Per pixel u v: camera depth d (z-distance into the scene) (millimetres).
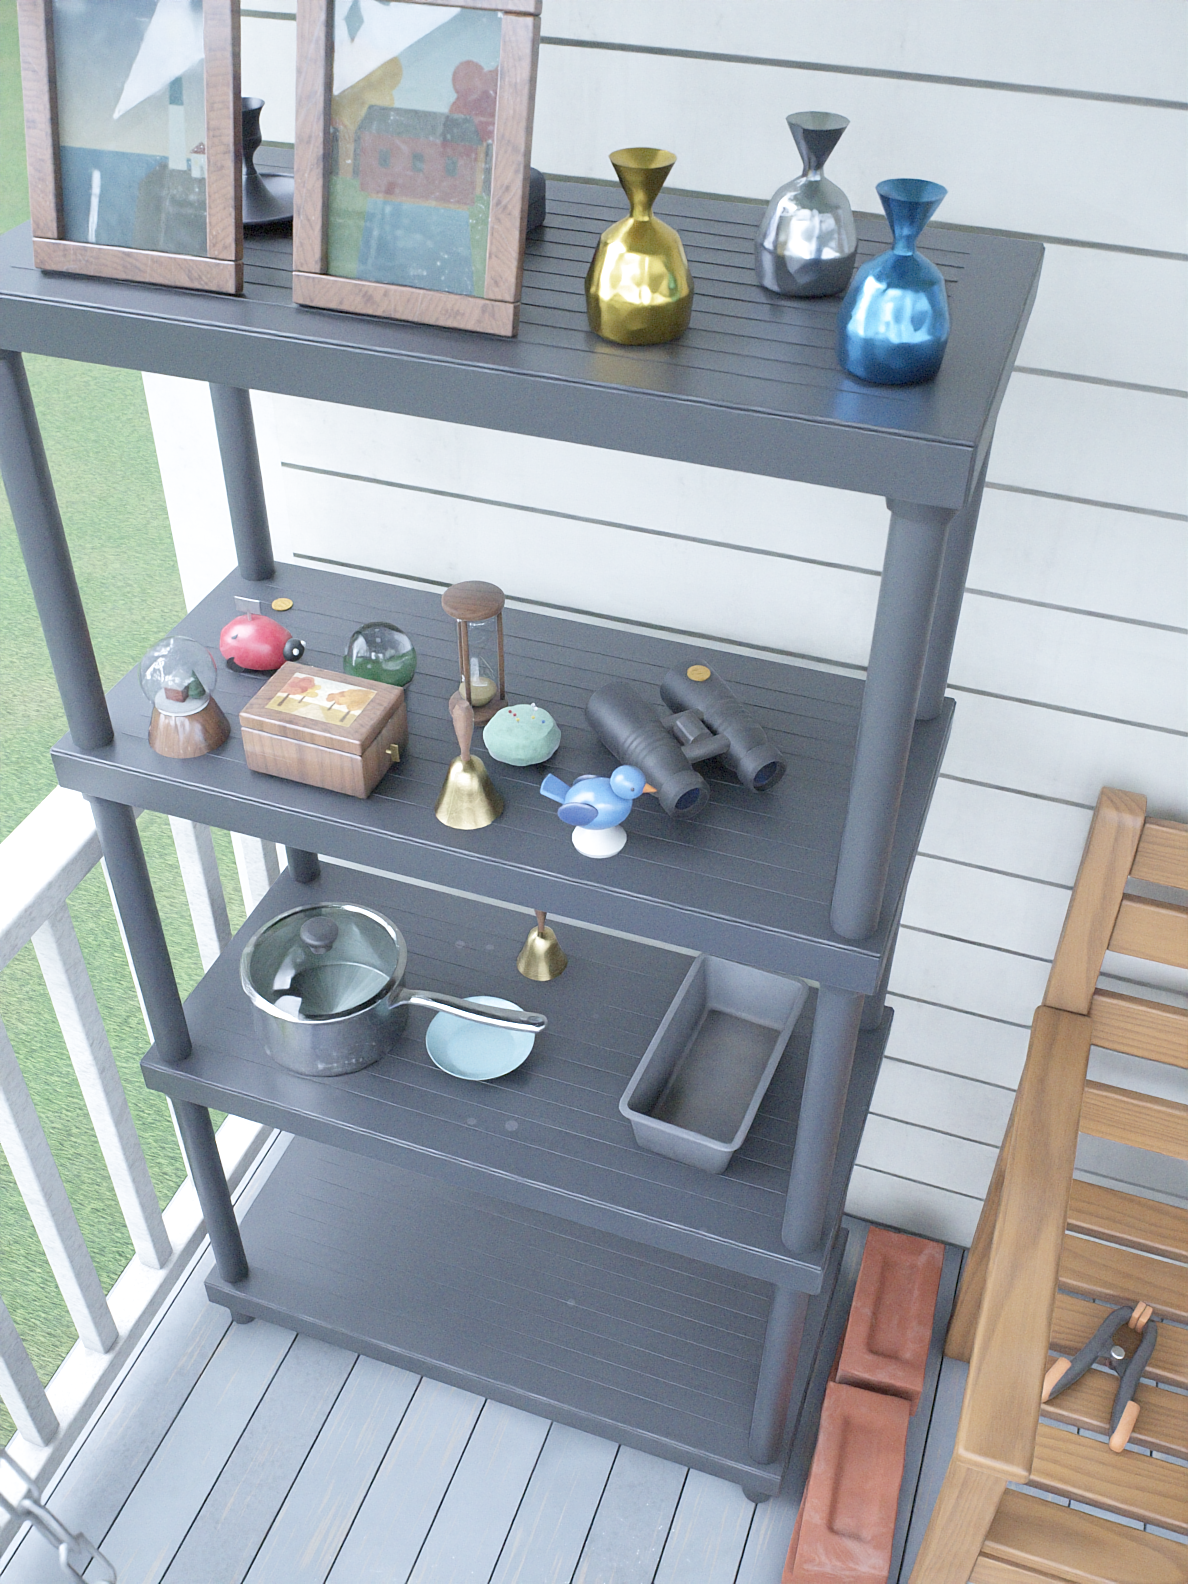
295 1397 1901
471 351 981
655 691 1429
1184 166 1162
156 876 2641
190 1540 1760
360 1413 1885
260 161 1281
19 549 3491
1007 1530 1353
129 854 1444
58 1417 1741
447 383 982
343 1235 1969
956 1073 1866
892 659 1009
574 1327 1869
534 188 1134
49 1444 1715
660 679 1444
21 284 1069
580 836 1255
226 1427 1869
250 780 1324
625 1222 1505
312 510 1667
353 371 1001
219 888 1818
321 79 964
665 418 944
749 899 1212
